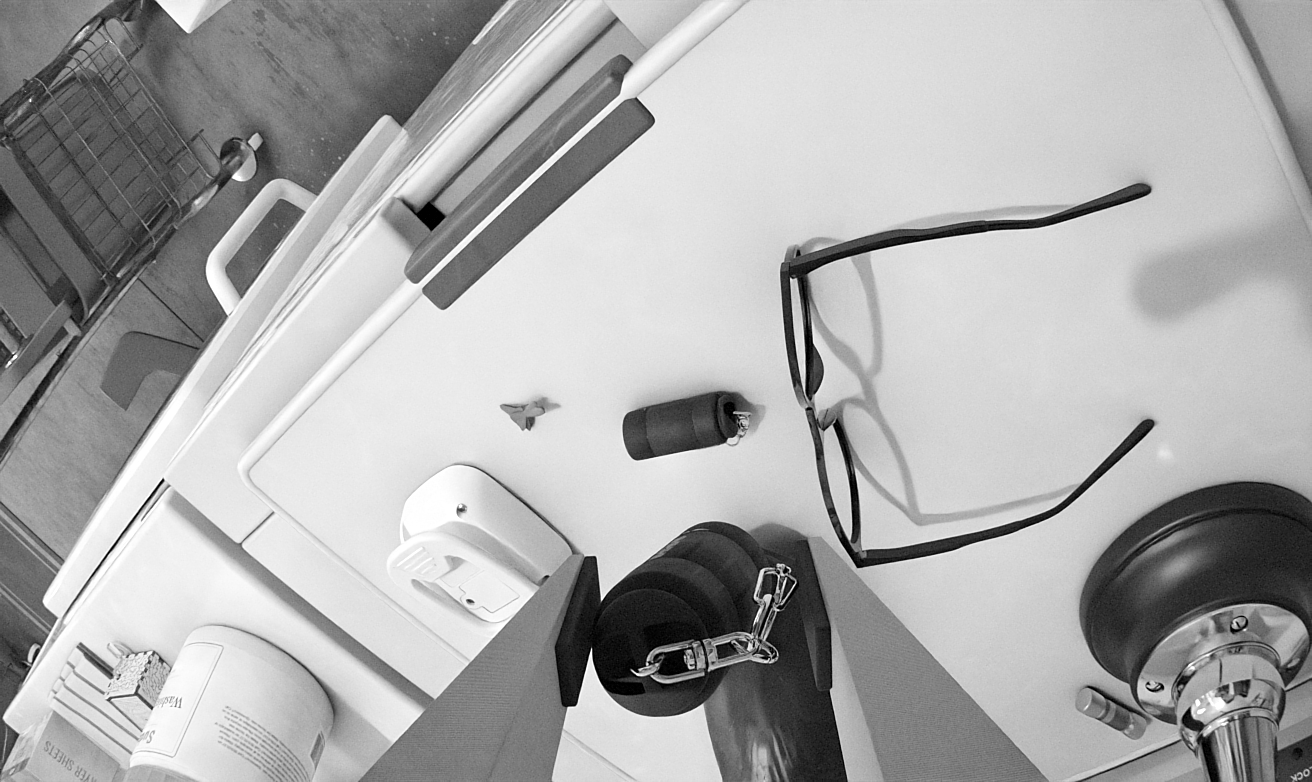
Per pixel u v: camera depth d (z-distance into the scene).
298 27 1.356
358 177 0.970
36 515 2.342
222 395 0.516
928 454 0.420
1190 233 0.333
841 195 0.353
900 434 0.416
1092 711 0.495
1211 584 0.391
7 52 1.437
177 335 1.798
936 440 0.415
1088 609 0.448
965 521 0.441
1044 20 0.297
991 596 0.469
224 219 1.602
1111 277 0.351
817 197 0.355
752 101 0.336
